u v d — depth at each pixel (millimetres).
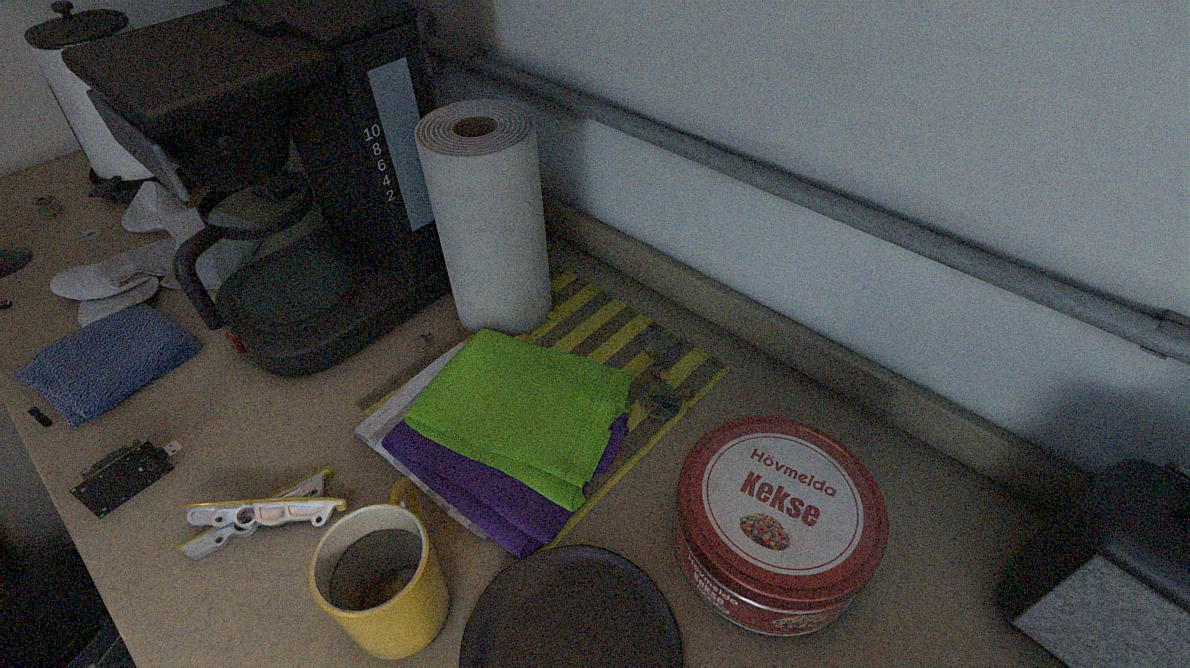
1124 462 398
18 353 698
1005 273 440
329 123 602
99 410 624
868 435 591
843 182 514
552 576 496
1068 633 410
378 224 658
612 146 681
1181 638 351
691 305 710
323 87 566
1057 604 405
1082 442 494
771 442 505
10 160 972
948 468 564
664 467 573
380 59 539
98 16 818
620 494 554
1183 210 372
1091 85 370
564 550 508
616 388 611
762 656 458
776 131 531
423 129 564
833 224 542
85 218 883
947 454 573
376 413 607
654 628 467
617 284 754
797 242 579
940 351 537
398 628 422
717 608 475
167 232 855
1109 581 368
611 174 707
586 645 460
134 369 657
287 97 537
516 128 561
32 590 1248
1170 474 385
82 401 628
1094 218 406
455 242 601
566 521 534
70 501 564
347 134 586
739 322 670
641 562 510
